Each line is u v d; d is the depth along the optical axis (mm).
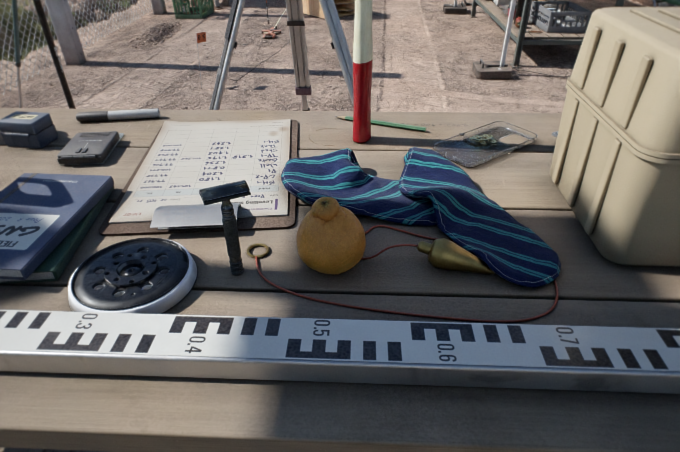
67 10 3636
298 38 2306
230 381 389
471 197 583
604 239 500
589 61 531
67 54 3767
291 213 587
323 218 461
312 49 4137
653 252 483
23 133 737
